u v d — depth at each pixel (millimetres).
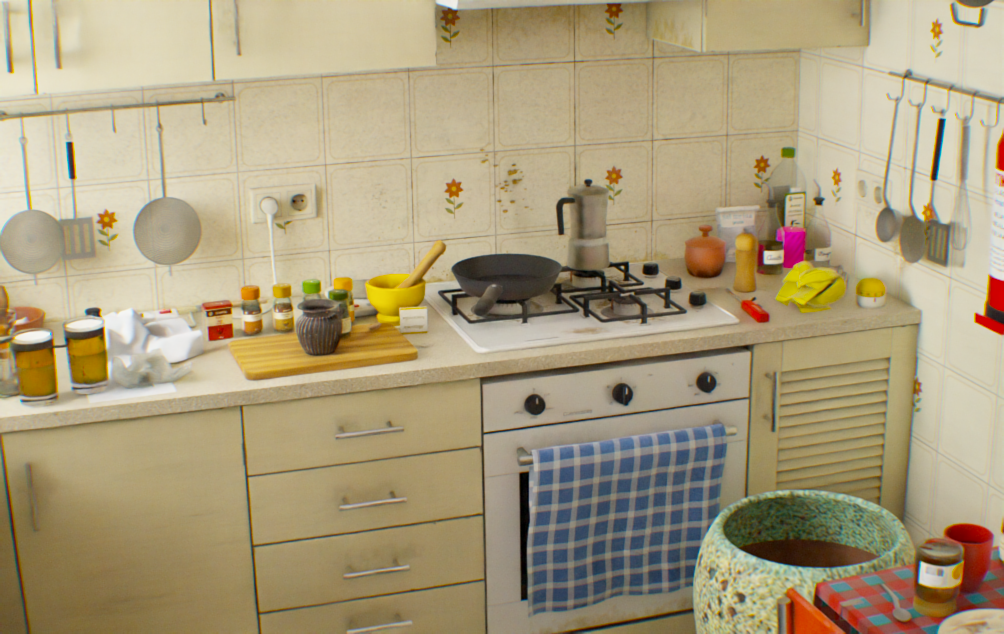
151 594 2902
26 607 2828
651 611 3279
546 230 3599
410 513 3028
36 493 2774
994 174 2963
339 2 2968
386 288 3286
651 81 3578
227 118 3289
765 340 3170
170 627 2933
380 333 3111
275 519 2940
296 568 2983
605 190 3393
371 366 2966
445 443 3010
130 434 2801
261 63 2953
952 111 3081
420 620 3103
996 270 2714
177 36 2886
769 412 3230
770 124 3708
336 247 3449
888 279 3402
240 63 2940
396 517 3021
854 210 3516
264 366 2918
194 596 2931
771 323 3199
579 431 3099
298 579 2991
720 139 3677
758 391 3206
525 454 3023
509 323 3192
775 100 3695
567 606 3115
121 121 3217
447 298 3301
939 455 3265
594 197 3367
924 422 3313
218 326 3130
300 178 3378
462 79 3433
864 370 3282
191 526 2890
